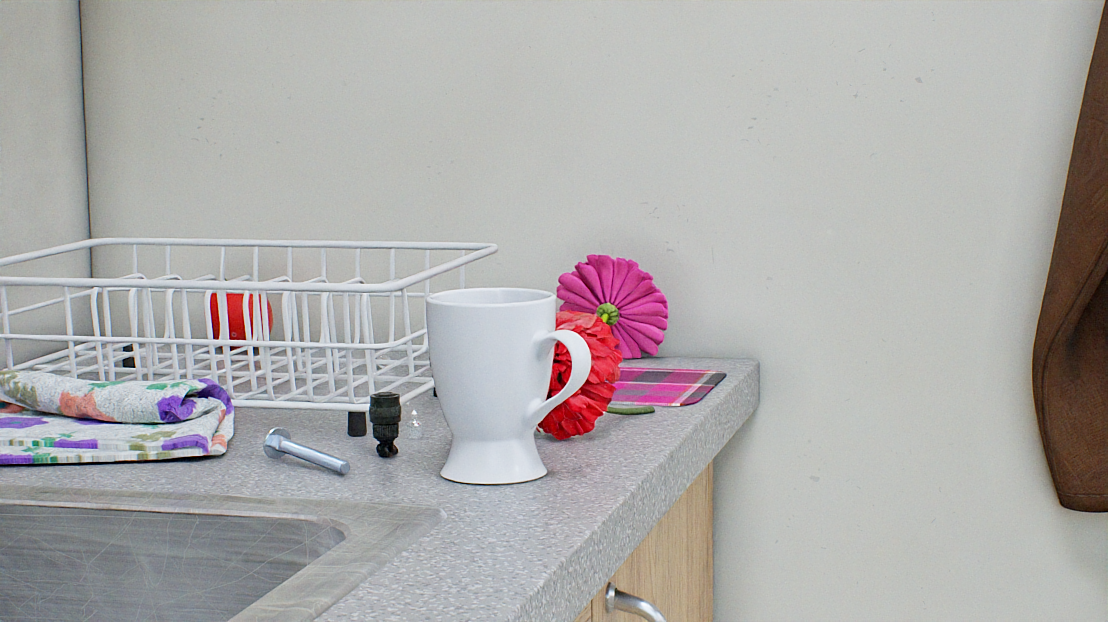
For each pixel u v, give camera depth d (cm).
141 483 128.2
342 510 119.2
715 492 176.6
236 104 182.5
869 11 167.4
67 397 140.0
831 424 173.2
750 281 173.2
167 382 139.7
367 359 145.1
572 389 124.7
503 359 124.7
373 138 179.7
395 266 181.0
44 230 179.9
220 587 119.9
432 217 179.4
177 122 184.2
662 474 133.6
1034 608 171.2
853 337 171.7
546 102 175.3
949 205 168.1
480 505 121.1
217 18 181.8
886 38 167.4
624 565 141.8
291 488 126.3
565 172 175.8
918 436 171.5
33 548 122.8
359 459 134.6
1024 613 171.5
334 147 180.8
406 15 177.3
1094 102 157.5
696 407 151.7
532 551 110.3
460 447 127.7
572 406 137.6
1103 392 165.1
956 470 171.1
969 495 171.2
